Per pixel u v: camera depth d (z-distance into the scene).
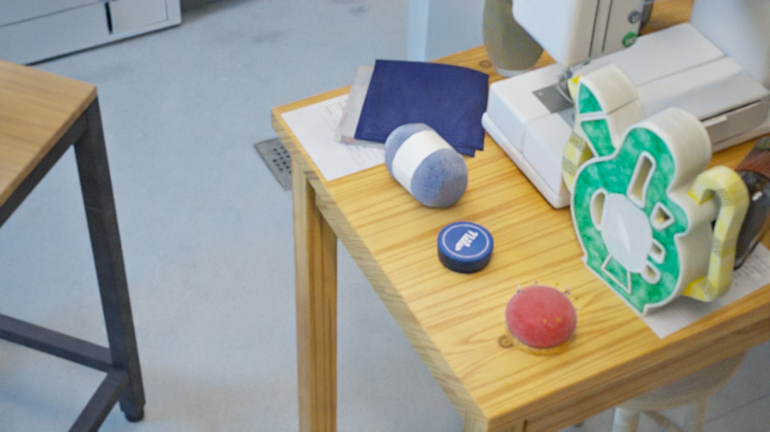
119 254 1.833
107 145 2.566
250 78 2.737
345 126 1.465
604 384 1.237
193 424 2.075
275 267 2.334
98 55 2.780
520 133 1.381
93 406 1.927
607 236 1.267
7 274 2.304
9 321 2.045
